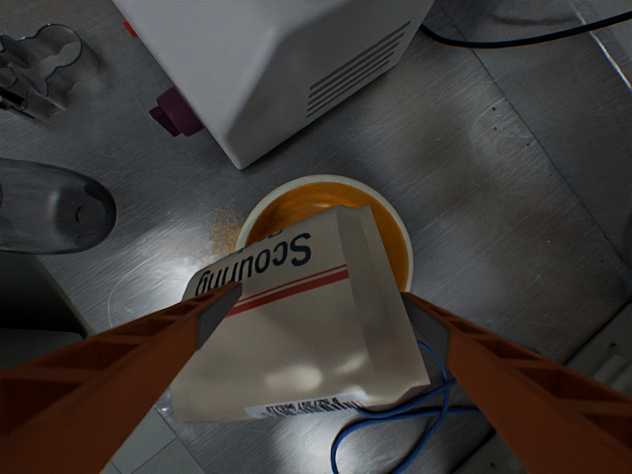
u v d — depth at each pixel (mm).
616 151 274
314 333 86
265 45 145
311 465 284
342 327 82
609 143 275
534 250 327
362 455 290
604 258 337
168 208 282
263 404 92
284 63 163
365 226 114
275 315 96
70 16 282
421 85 323
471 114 328
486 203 324
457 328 68
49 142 273
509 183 329
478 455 295
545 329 323
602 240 339
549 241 330
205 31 160
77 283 269
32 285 1048
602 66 244
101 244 273
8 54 254
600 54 240
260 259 115
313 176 234
